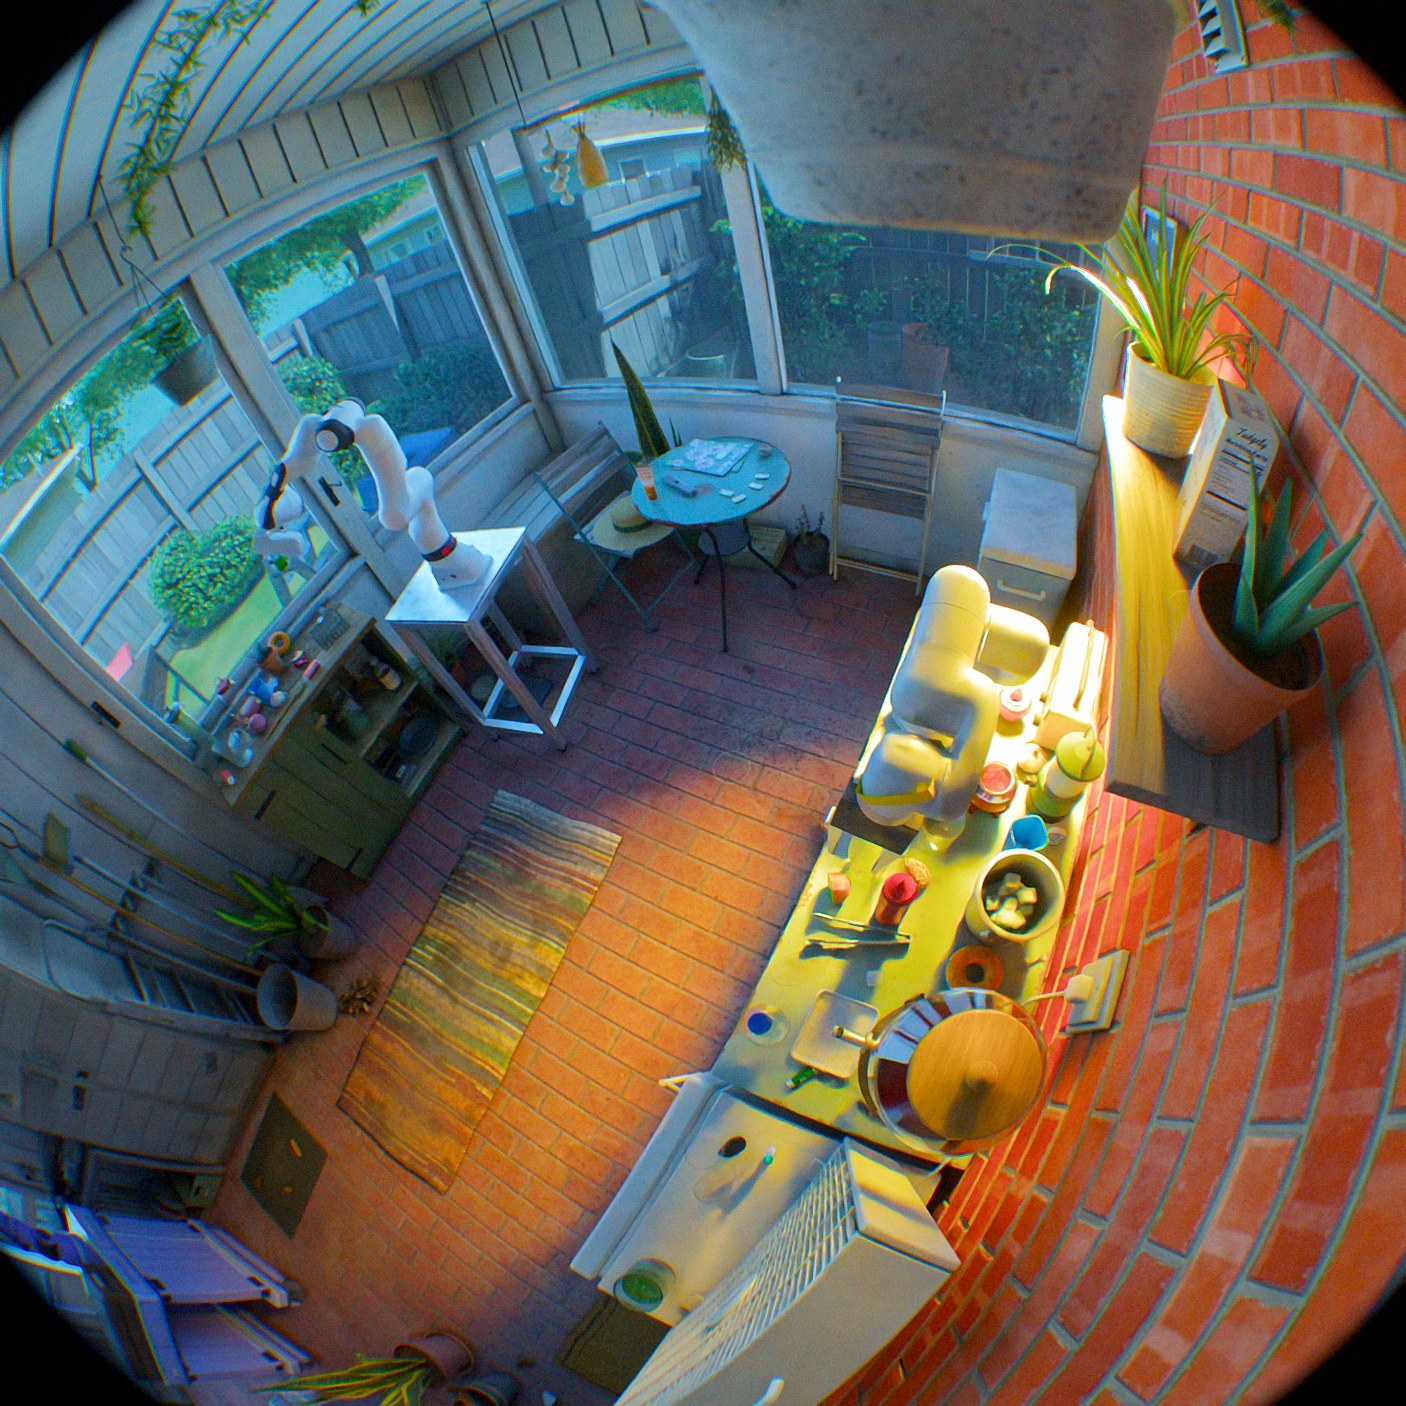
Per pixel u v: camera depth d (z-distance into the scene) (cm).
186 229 76.3
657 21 84.5
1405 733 16.0
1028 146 9.3
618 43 94.3
